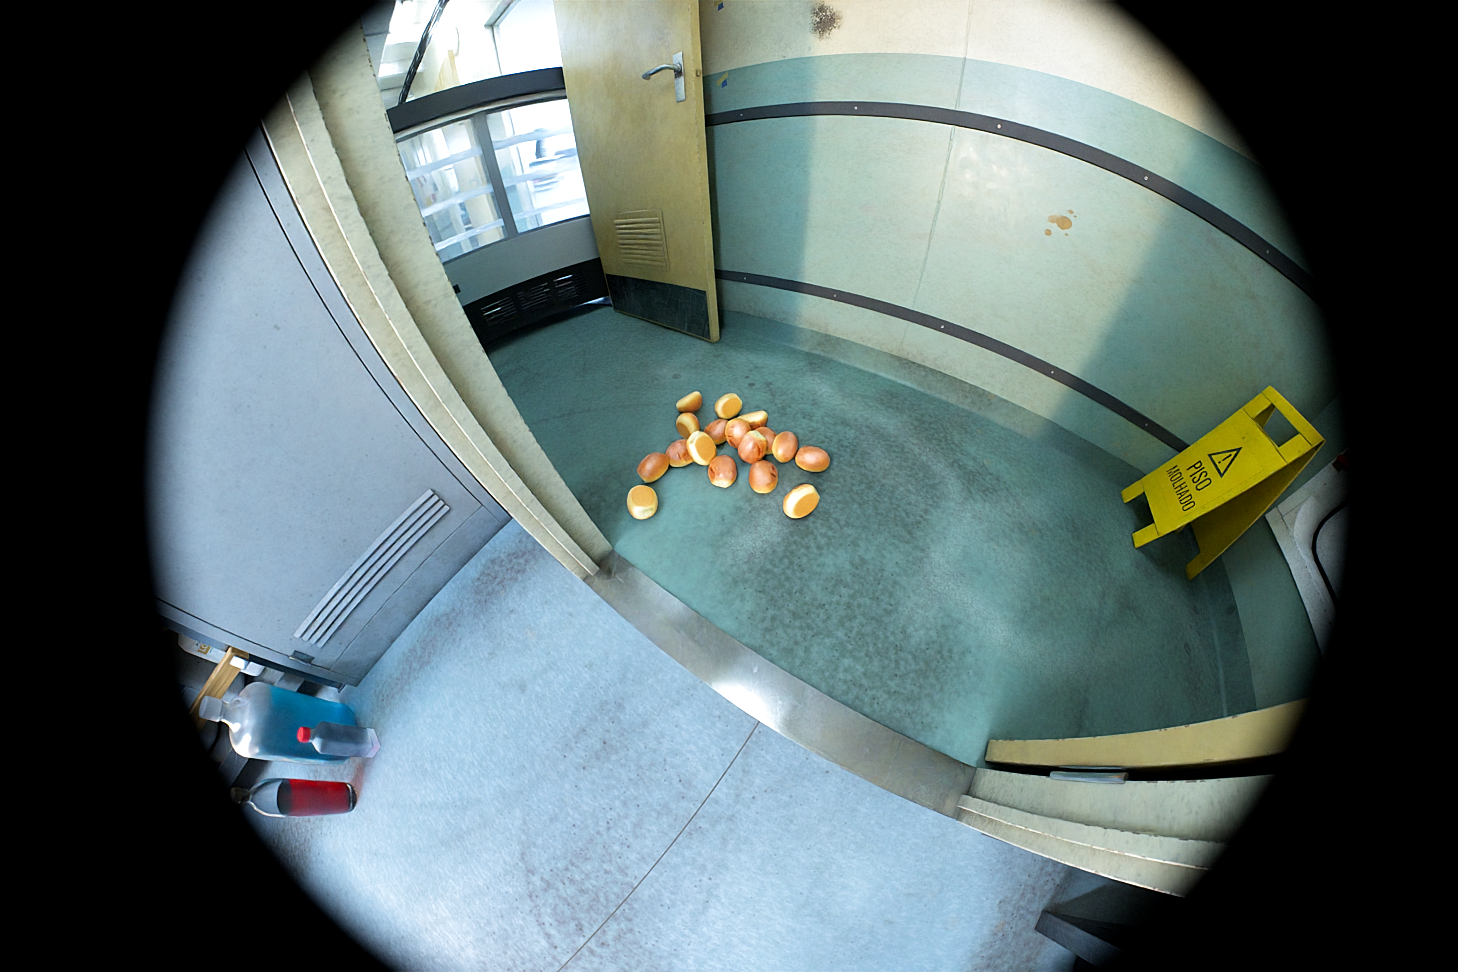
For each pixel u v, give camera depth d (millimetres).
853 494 779
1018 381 839
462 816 297
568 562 577
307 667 287
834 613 590
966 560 646
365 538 404
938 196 629
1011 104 352
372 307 172
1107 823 119
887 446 890
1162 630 438
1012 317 732
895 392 1072
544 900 232
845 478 814
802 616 589
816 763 417
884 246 821
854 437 916
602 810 357
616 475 835
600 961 173
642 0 370
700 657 539
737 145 787
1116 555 603
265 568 218
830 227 867
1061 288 586
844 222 832
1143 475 679
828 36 414
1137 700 359
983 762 377
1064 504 731
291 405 229
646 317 1502
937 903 229
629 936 213
